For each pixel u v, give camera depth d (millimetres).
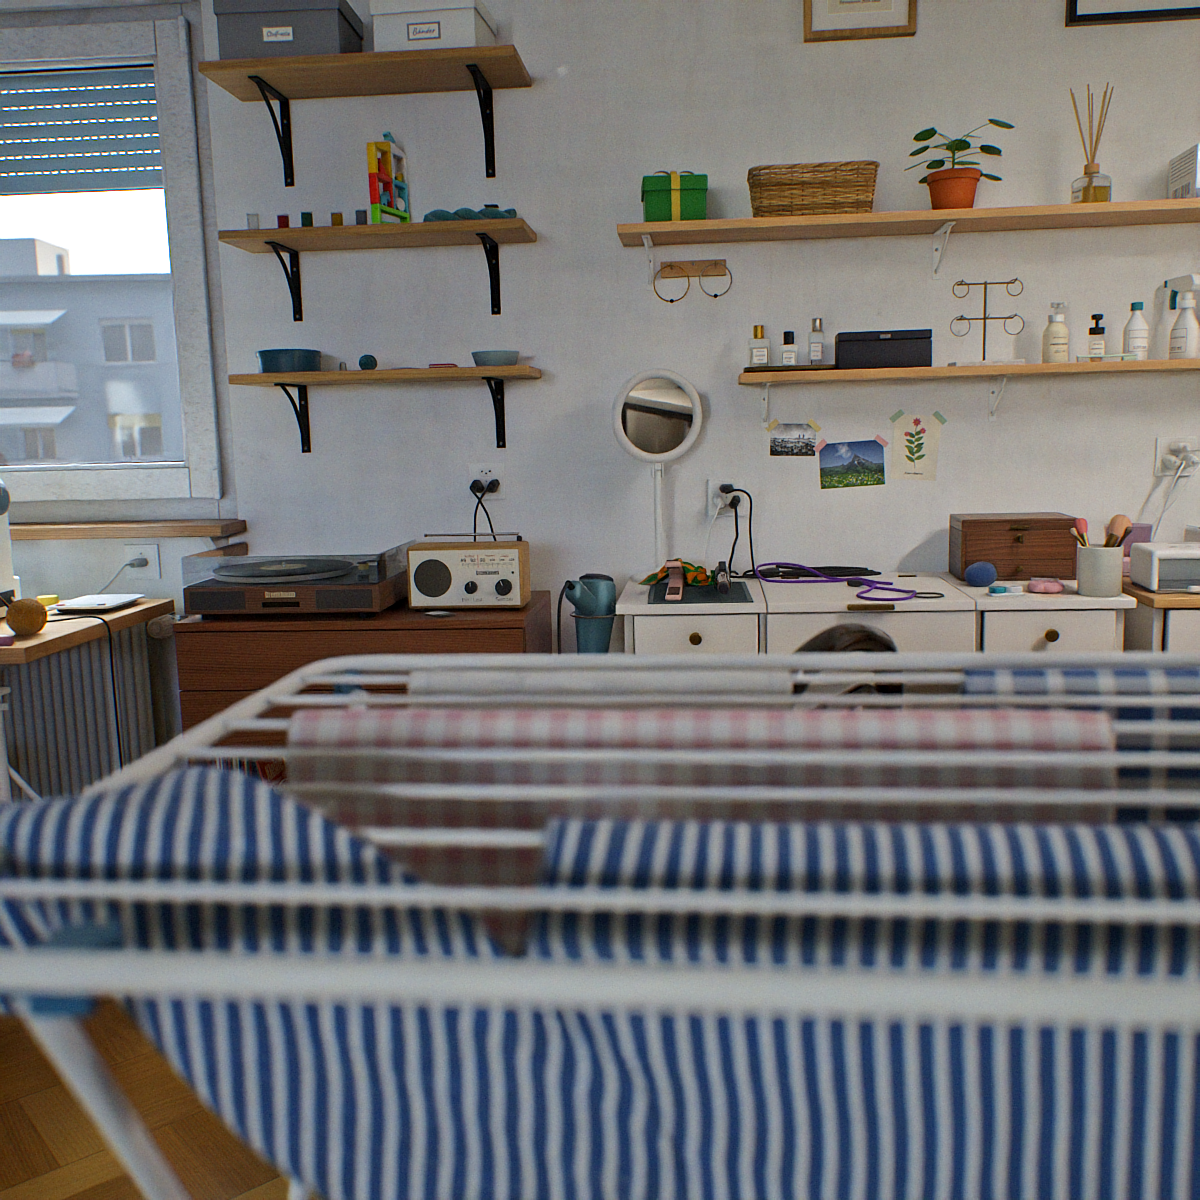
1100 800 568
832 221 2493
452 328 2793
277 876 522
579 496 2824
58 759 2907
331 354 2827
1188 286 2544
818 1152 507
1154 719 810
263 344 2838
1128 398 2682
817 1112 506
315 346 2827
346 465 2862
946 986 380
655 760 661
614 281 2745
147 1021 525
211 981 407
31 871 531
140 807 540
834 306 2710
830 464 2760
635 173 2706
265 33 2516
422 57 2478
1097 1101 490
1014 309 2676
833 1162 507
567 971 396
